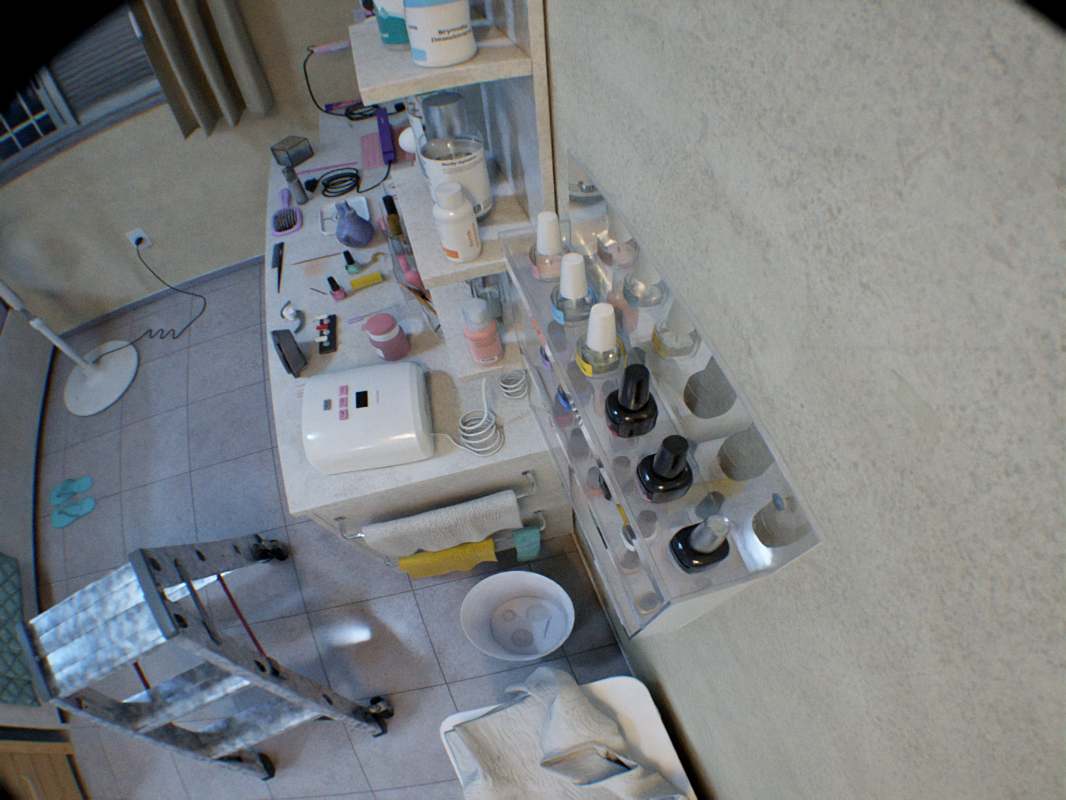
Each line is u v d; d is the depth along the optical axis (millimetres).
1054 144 78
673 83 214
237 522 1738
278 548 1631
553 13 288
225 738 1164
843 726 287
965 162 105
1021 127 83
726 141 203
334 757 1404
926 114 107
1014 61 72
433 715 1476
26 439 1763
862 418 199
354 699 1492
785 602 328
